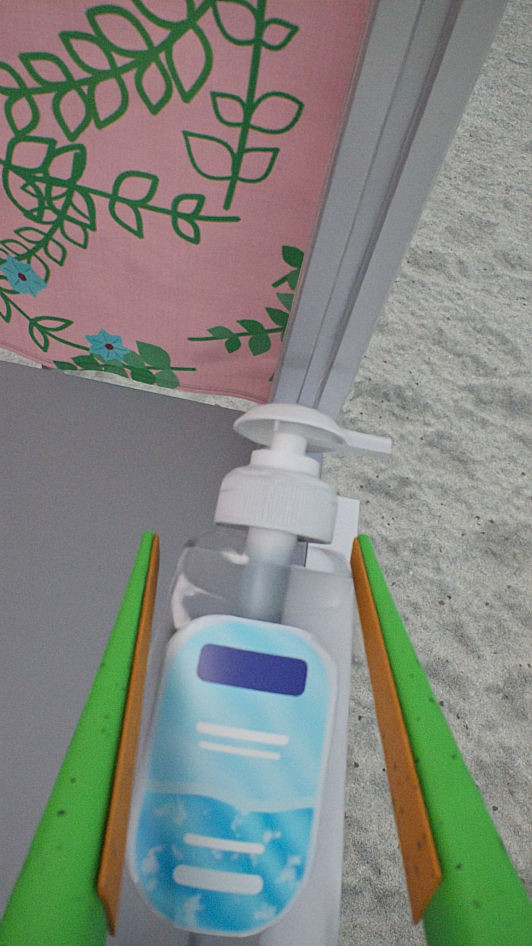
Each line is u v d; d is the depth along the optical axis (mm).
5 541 362
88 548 368
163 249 345
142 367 425
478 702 1171
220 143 290
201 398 1437
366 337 316
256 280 357
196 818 159
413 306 1722
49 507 378
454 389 1583
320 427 177
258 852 158
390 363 1593
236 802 161
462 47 205
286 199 313
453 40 204
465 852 113
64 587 354
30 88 278
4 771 301
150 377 432
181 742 164
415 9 198
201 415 432
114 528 378
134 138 296
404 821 131
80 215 334
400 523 1349
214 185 308
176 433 421
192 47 258
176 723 166
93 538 372
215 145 291
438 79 214
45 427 406
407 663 150
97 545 370
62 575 357
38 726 314
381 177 256
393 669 150
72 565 361
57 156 306
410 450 1458
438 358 1632
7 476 384
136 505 388
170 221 329
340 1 239
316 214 293
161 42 259
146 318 388
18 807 294
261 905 155
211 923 152
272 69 263
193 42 256
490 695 1182
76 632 342
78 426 411
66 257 356
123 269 361
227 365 418
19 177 314
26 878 106
